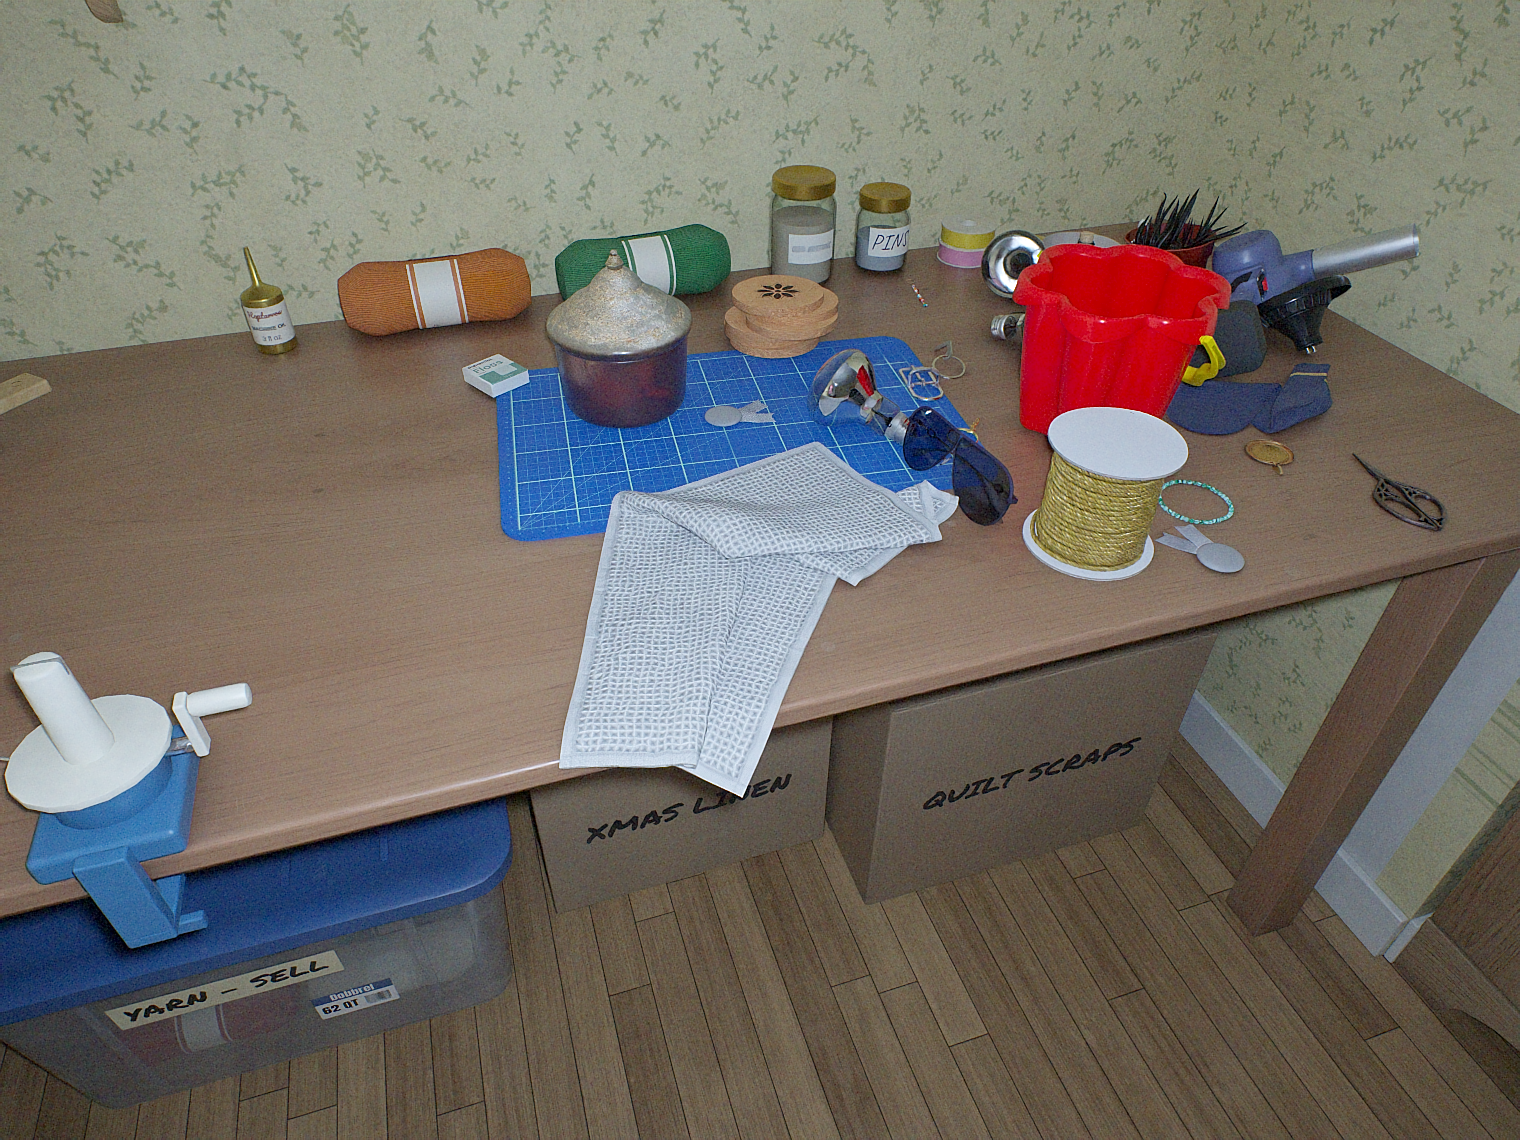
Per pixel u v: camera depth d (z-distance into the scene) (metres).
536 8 1.036
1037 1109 1.199
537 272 1.207
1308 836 1.237
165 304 1.099
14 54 0.927
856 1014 1.289
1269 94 1.260
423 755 0.646
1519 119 0.982
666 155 1.169
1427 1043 1.263
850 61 1.169
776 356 1.067
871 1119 1.189
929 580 0.787
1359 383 1.042
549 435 0.947
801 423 0.967
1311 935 1.379
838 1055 1.248
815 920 1.393
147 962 1.003
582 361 0.907
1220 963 1.347
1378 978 1.331
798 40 1.136
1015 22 1.201
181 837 0.581
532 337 1.116
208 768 0.636
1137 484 0.743
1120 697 1.281
